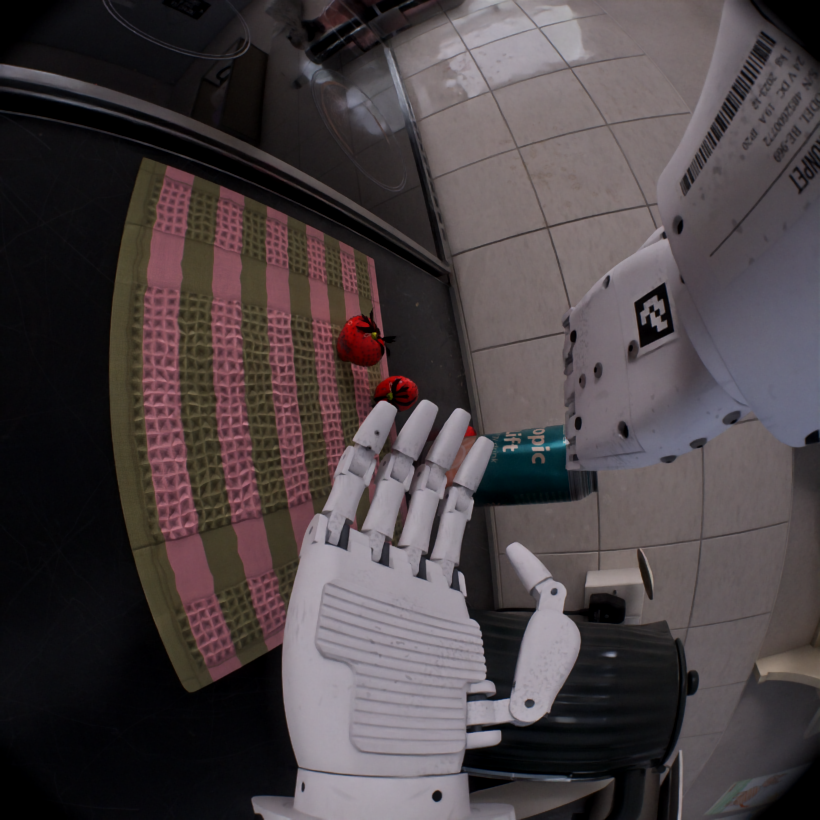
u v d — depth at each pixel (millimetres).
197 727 105
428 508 163
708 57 201
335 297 260
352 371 266
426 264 426
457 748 73
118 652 91
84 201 99
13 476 73
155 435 132
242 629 147
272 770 126
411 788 51
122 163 113
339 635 89
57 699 56
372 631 96
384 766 61
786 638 221
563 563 436
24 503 75
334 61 281
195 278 157
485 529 482
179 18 102
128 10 66
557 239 411
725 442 312
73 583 85
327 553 118
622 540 391
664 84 267
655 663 154
